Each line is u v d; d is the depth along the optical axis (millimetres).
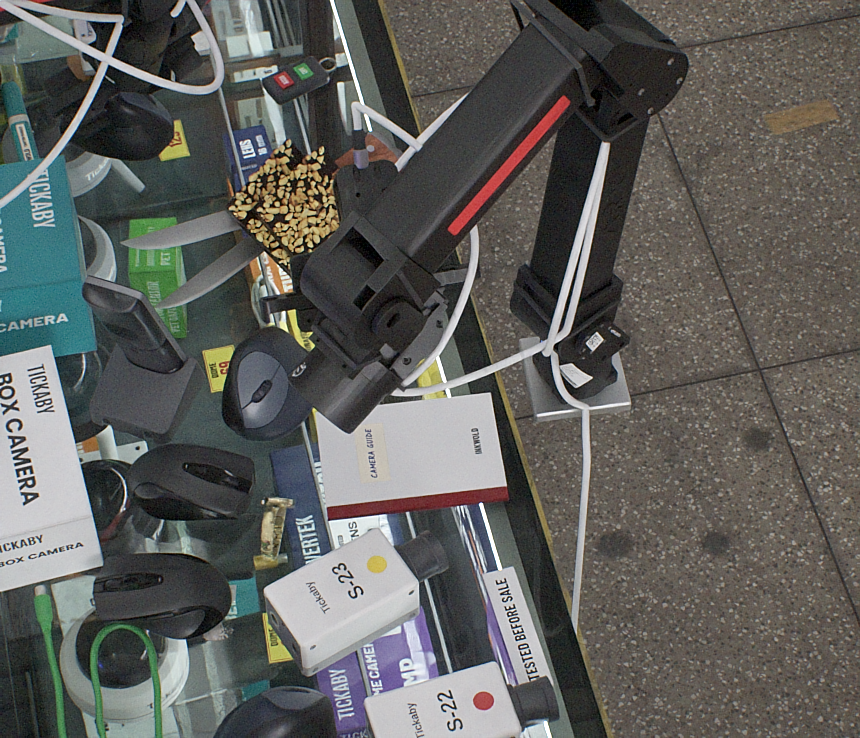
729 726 2784
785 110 3366
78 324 1909
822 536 2940
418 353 1644
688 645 2850
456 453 1871
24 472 1780
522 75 1551
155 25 1860
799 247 3217
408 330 1595
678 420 3048
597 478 2996
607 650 2847
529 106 1544
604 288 1794
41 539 1764
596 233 1717
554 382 1883
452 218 1559
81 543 1784
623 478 2995
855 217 3248
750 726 2784
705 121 3357
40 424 1806
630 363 3103
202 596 1766
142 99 2036
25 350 1922
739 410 3056
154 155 2061
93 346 1936
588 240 1677
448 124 1564
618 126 1634
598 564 2920
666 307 3158
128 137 2040
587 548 2934
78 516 1756
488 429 1884
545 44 1550
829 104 3372
